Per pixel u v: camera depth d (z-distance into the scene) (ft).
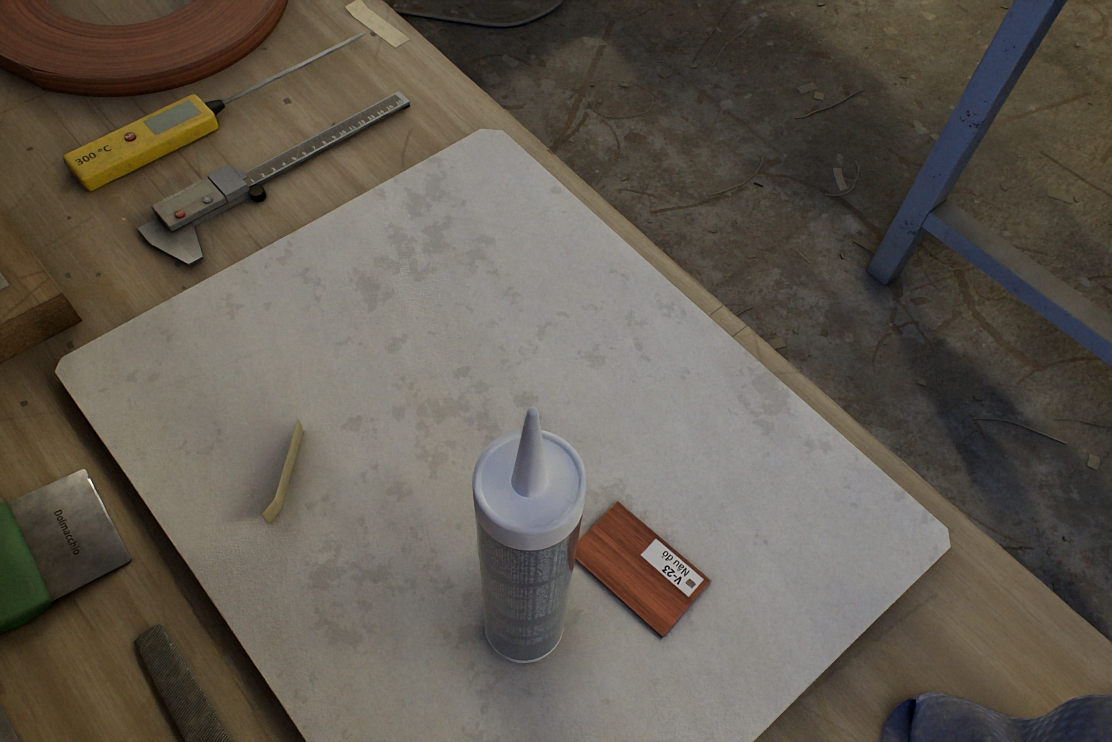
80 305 2.327
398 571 1.963
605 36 7.131
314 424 2.136
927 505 2.138
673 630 1.922
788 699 1.862
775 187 6.393
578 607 1.939
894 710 1.868
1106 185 6.511
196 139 2.623
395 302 2.325
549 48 7.035
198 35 2.760
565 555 1.414
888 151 6.609
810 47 7.152
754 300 5.883
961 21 7.371
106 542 2.006
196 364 2.207
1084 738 1.704
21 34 2.725
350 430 2.132
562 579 1.512
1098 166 6.603
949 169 5.098
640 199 6.290
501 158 2.596
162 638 1.899
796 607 1.960
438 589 1.946
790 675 1.886
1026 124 6.798
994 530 5.132
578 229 2.474
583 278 2.389
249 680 1.877
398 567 1.968
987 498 5.230
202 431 2.116
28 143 2.597
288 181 2.569
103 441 2.094
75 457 2.114
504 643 1.785
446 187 2.531
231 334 2.255
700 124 6.682
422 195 2.512
